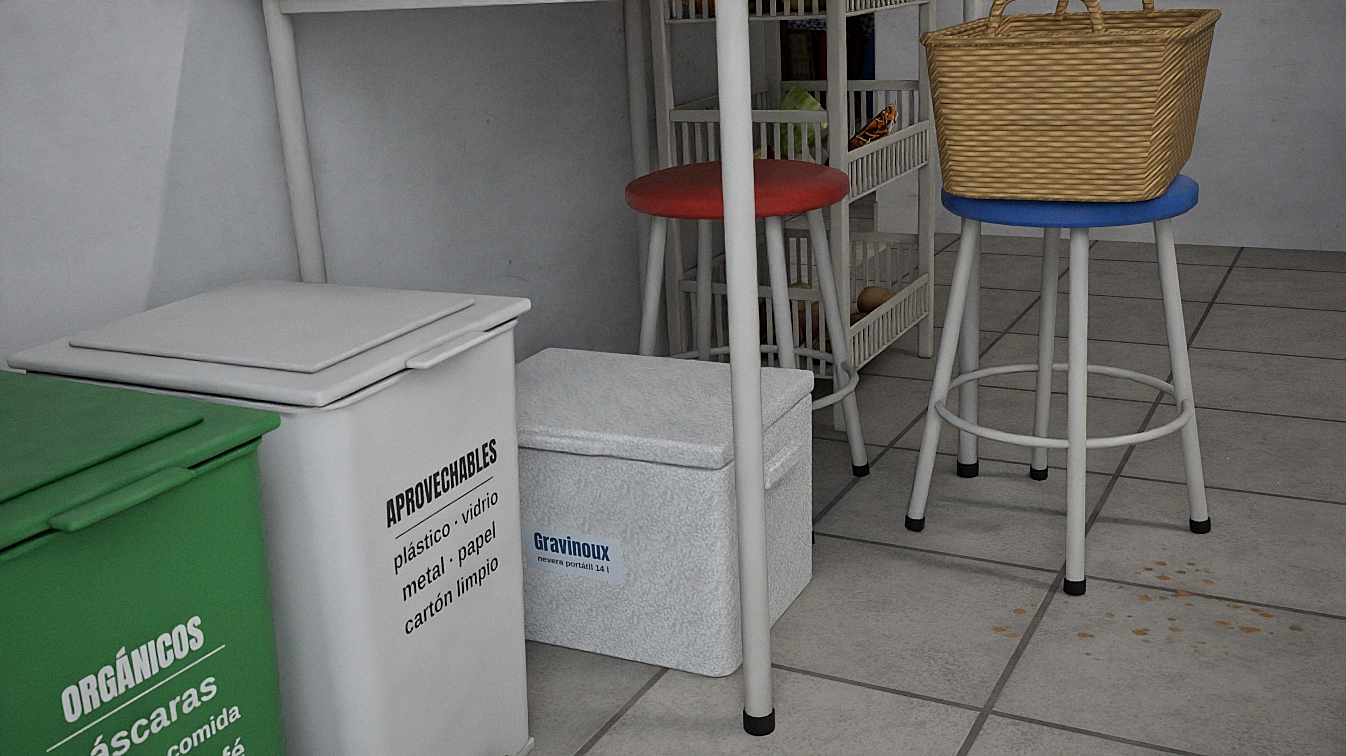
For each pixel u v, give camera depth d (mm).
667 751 1277
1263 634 1425
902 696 1347
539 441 1386
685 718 1330
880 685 1369
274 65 1337
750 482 1215
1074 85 1364
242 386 970
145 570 825
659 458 1343
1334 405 2082
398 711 1078
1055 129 1390
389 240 1590
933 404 1669
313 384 958
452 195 1687
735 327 1174
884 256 3246
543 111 1847
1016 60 1379
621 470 1368
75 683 791
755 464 1211
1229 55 3031
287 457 978
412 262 1631
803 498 1542
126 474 803
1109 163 1379
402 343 1050
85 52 1201
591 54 1941
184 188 1314
